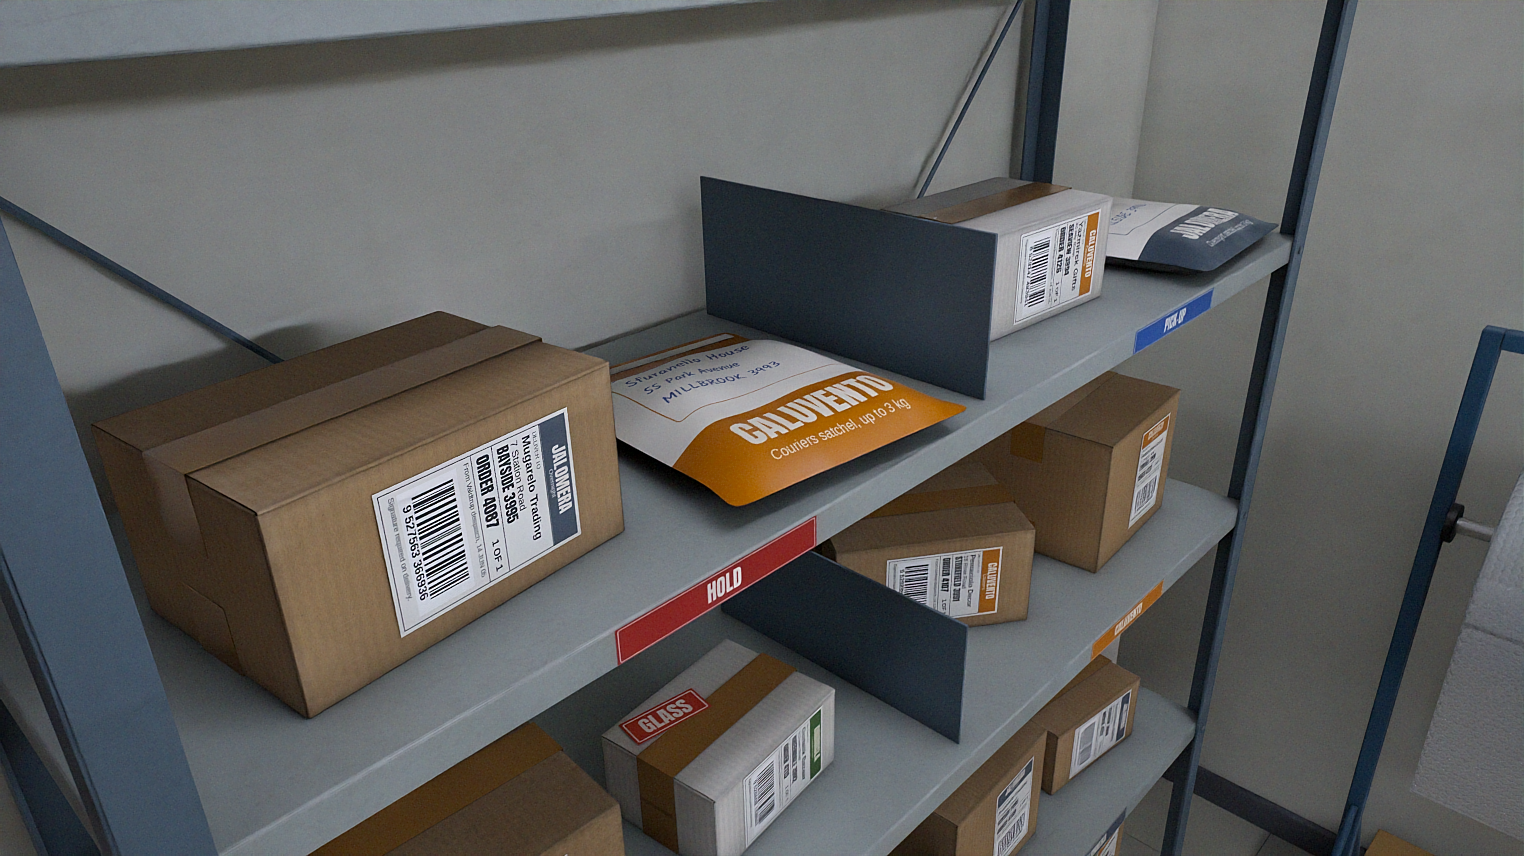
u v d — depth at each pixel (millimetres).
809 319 1127
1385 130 1748
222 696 642
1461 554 1884
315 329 957
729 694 1119
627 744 1056
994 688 1272
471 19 500
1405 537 1938
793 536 808
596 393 739
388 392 694
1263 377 1577
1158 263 1307
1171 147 1992
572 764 920
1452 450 1548
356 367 738
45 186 782
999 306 1127
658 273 1236
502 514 696
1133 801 1681
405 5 476
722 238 1179
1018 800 1515
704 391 916
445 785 901
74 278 812
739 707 1100
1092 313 1214
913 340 1038
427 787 899
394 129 957
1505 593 1404
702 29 1180
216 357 902
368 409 674
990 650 1338
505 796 889
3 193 766
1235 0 1836
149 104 814
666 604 723
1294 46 1798
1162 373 2154
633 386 947
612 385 965
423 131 977
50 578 434
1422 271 1778
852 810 1104
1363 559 2003
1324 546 2045
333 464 606
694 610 747
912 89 1482
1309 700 2174
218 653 670
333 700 629
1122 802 1667
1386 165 1763
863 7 1360
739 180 1288
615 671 1316
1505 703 1919
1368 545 1988
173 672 664
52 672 446
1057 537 1504
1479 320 1746
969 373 1004
